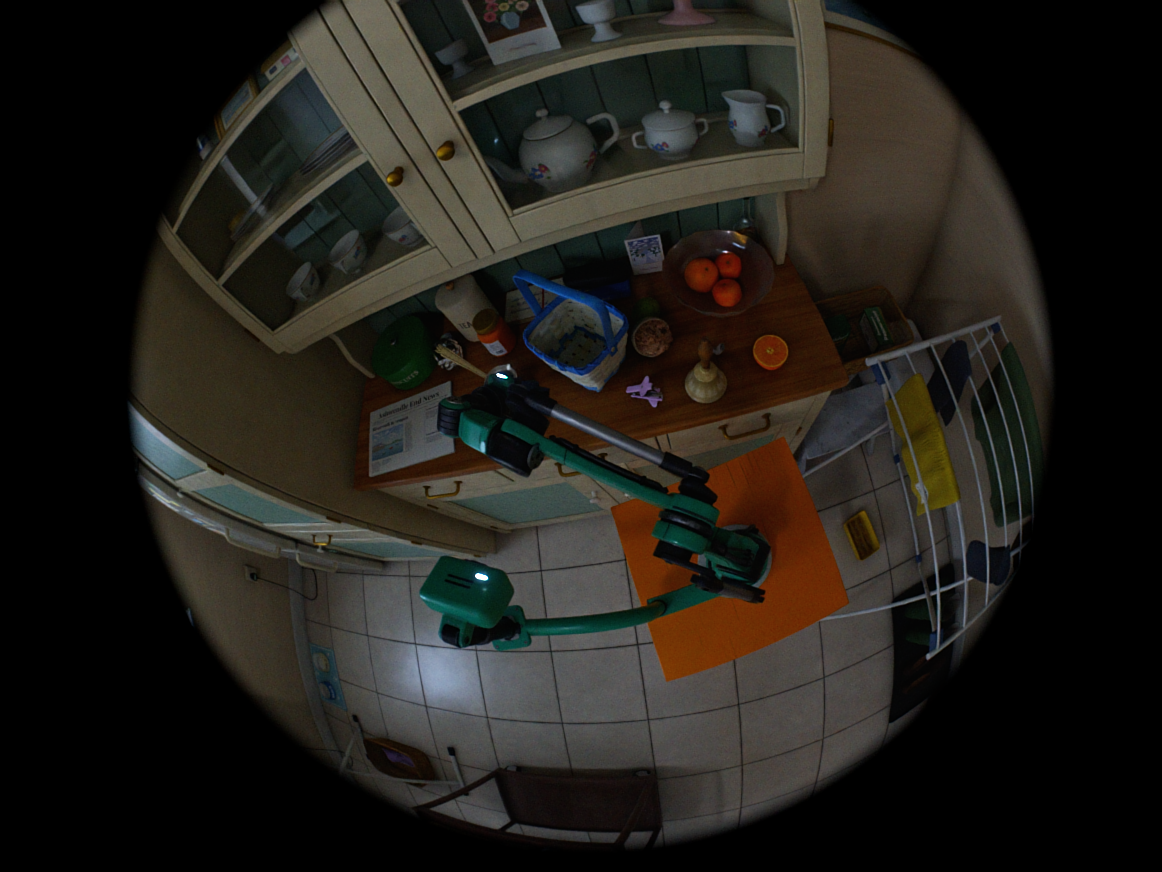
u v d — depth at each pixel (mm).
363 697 1358
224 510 809
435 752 1159
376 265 665
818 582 627
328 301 606
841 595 596
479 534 1522
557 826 767
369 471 882
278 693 1048
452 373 949
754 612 641
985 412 644
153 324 327
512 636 464
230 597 1137
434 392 928
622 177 505
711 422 748
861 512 1243
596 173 598
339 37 222
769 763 852
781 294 806
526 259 936
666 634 669
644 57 521
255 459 614
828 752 766
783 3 278
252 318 579
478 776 1066
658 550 392
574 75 547
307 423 810
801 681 1032
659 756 1020
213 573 1084
